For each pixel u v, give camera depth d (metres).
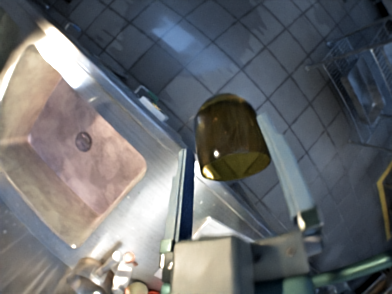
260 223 0.406
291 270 0.053
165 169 0.392
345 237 1.524
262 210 1.382
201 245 0.064
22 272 0.332
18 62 0.321
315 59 1.063
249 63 1.100
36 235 0.462
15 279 0.297
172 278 0.060
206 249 0.061
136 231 0.435
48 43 0.310
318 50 1.041
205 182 0.376
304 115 1.183
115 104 0.356
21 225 0.443
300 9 0.953
